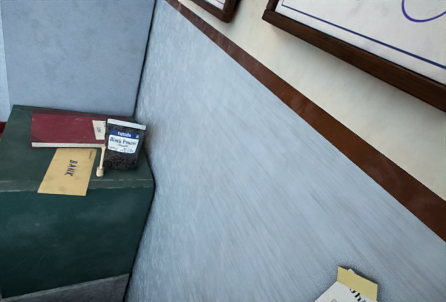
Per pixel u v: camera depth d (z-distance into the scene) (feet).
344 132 0.887
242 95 1.429
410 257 0.703
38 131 2.618
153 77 3.034
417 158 0.698
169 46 2.568
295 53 1.099
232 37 1.545
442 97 0.556
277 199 1.157
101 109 3.569
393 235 0.741
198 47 1.964
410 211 0.707
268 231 1.200
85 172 2.497
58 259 2.791
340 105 0.905
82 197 2.394
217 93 1.677
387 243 0.754
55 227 2.490
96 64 3.187
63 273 2.974
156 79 2.921
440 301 0.643
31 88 3.065
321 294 0.940
